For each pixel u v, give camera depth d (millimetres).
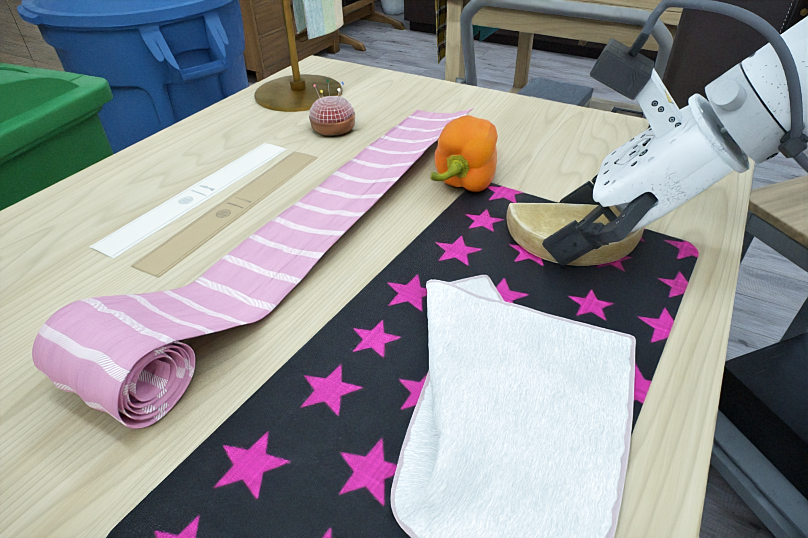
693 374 429
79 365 376
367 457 377
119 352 373
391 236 575
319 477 366
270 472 369
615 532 336
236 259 543
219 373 437
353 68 959
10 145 729
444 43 1749
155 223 599
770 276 1635
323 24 839
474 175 611
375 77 925
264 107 835
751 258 1701
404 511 339
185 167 696
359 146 733
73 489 363
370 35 3480
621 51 436
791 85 369
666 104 436
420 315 482
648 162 436
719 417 1085
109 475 370
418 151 684
